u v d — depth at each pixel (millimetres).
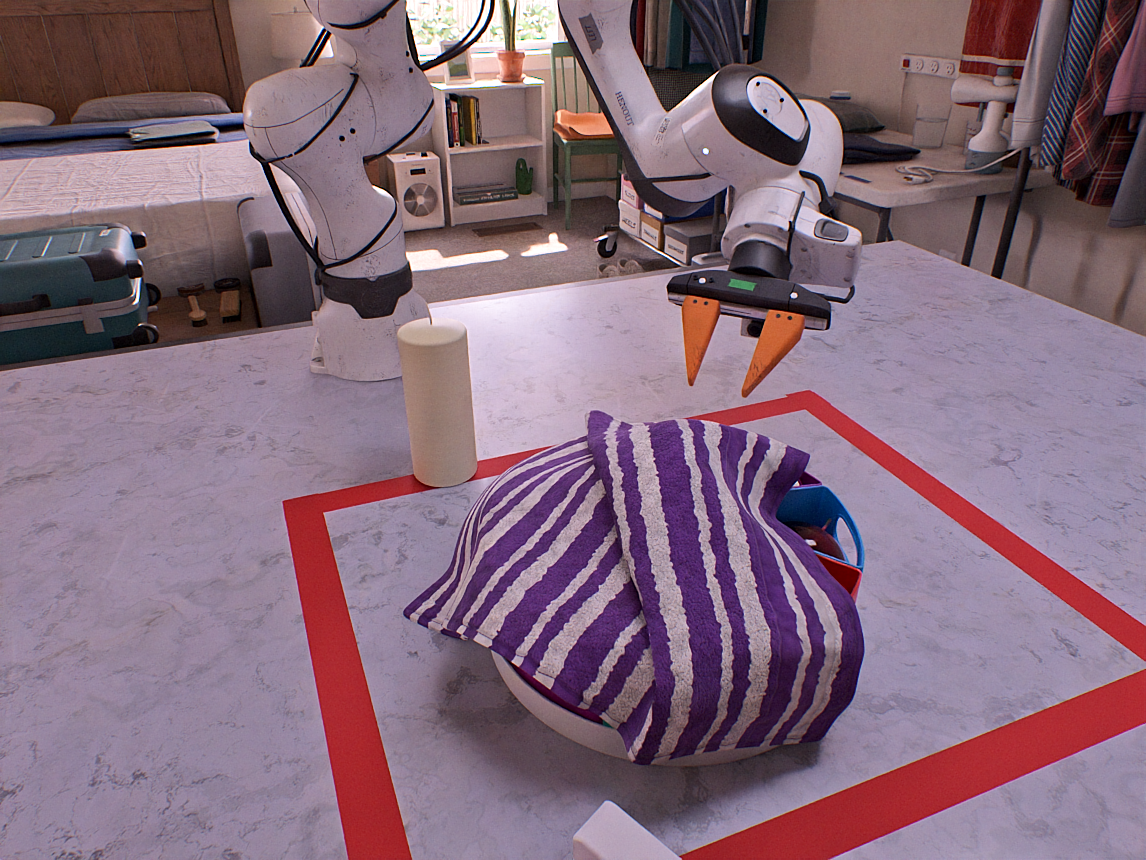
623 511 583
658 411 1031
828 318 741
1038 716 612
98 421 1025
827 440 965
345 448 961
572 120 4432
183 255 2248
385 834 535
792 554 597
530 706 615
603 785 565
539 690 602
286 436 987
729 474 612
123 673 659
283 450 959
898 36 2729
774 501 646
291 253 1929
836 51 3007
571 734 593
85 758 589
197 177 2588
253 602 731
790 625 543
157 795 562
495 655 650
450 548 795
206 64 3896
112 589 748
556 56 4387
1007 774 569
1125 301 2198
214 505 863
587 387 1091
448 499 868
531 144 4445
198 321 2070
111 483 902
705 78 3435
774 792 559
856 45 2910
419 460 877
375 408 1047
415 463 886
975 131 2526
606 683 534
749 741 563
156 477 911
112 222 2214
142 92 3849
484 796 559
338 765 581
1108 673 648
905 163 2346
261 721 616
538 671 541
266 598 735
